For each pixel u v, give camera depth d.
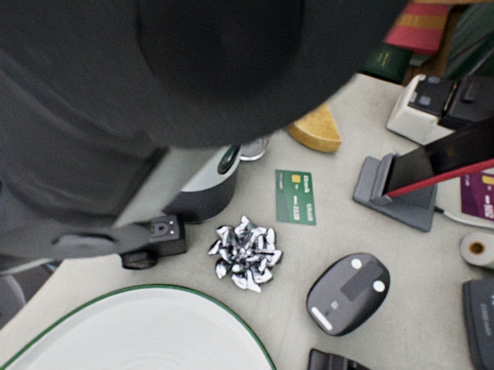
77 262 0.311
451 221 0.383
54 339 0.266
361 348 0.295
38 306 0.288
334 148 0.410
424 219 0.366
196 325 0.283
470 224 0.378
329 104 0.478
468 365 0.302
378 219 0.374
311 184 0.391
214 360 0.269
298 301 0.312
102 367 0.260
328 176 0.402
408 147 0.444
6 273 0.056
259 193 0.378
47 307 0.288
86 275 0.305
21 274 0.729
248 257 0.305
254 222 0.355
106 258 0.316
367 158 0.411
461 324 0.319
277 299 0.311
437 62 0.934
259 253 0.330
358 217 0.373
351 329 0.274
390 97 0.501
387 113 0.480
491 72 0.982
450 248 0.362
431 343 0.306
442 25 0.934
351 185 0.398
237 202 0.367
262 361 0.268
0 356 0.271
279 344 0.289
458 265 0.352
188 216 0.326
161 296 0.291
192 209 0.310
